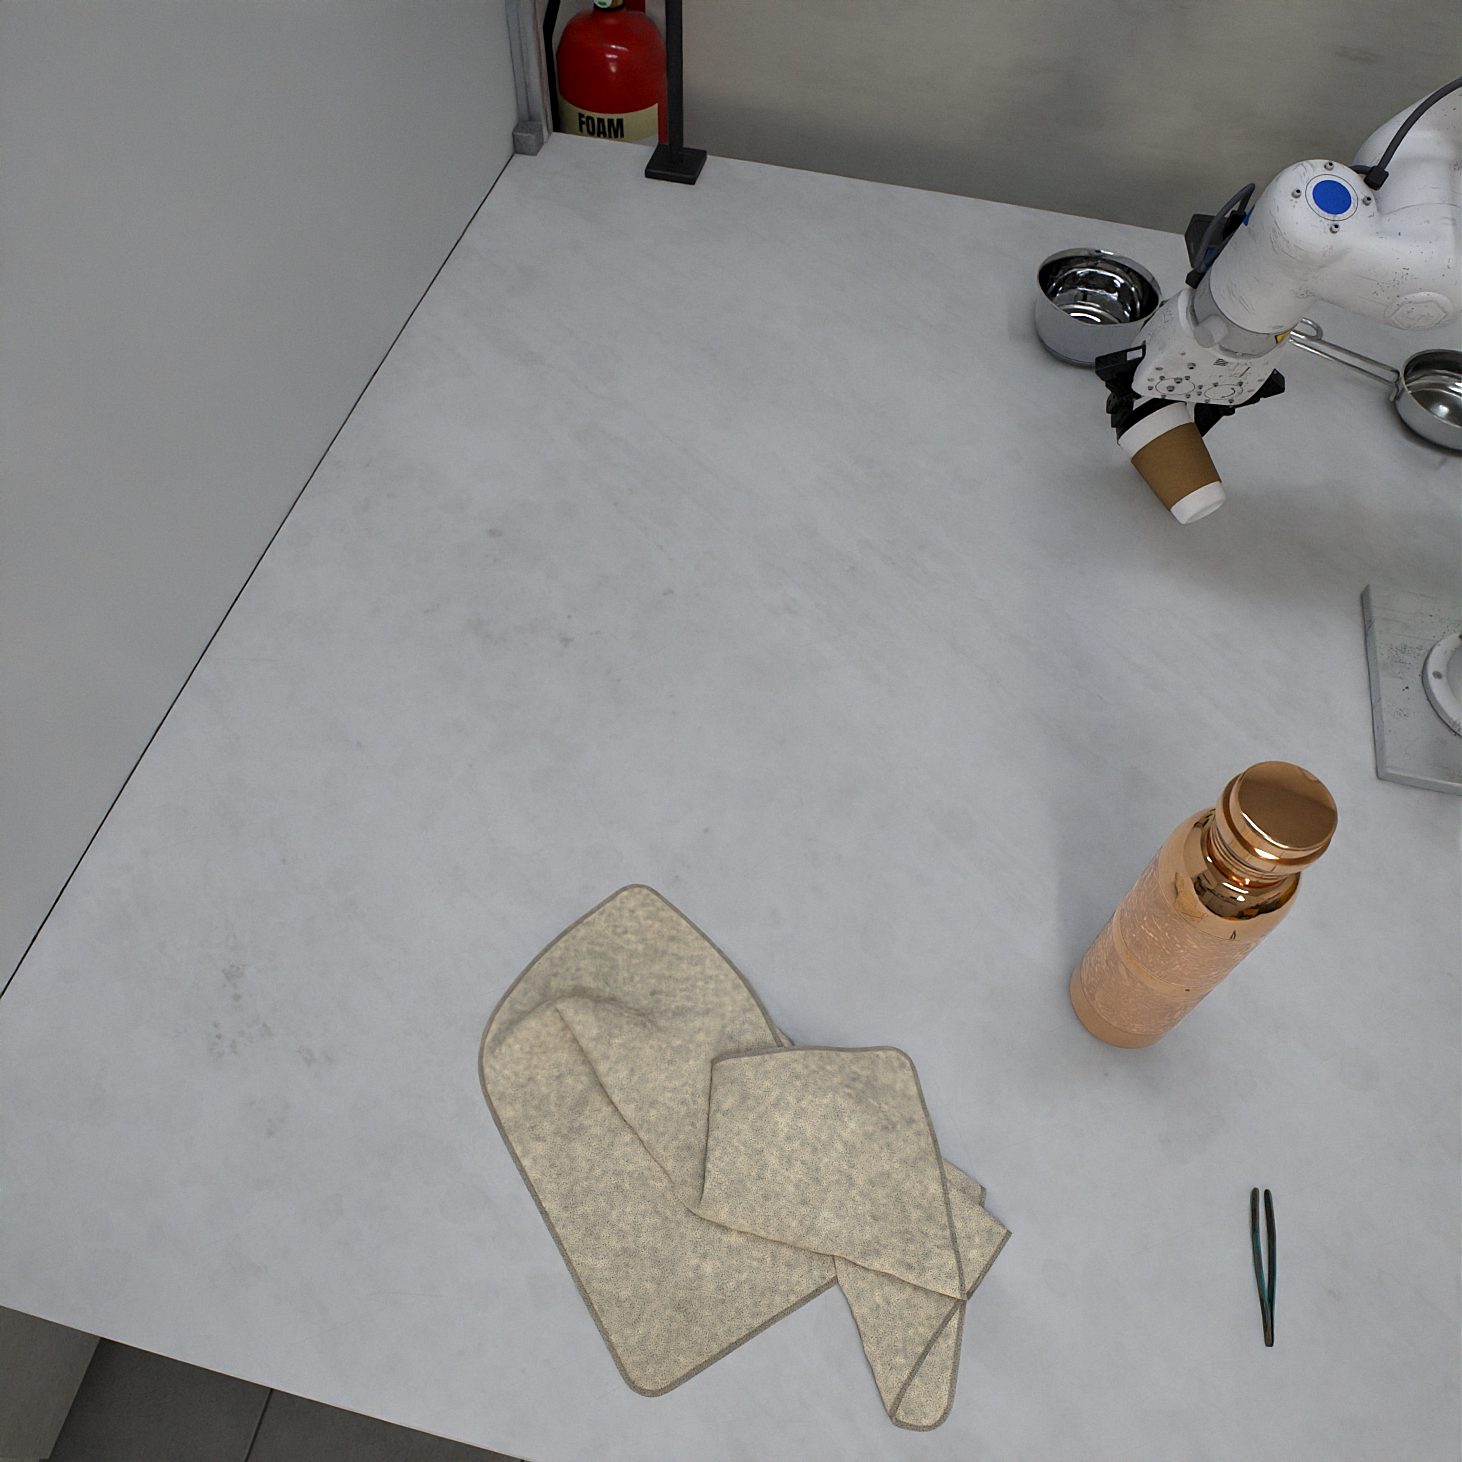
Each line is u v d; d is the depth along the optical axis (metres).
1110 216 1.648
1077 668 0.985
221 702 0.939
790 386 1.166
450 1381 0.681
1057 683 0.976
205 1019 0.796
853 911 0.857
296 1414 1.306
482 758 0.918
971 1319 0.709
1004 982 0.830
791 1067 0.772
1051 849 0.890
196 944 0.825
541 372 1.166
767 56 1.559
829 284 1.259
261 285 0.932
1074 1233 0.738
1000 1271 0.725
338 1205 0.733
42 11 0.649
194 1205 0.730
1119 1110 0.782
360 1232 0.725
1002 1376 0.692
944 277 1.273
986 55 1.499
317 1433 1.296
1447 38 1.361
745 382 1.167
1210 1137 0.774
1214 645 1.004
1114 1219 0.743
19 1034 0.785
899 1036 0.806
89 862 0.857
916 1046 0.803
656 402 1.147
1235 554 1.063
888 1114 0.767
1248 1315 0.713
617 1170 0.749
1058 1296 0.717
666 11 1.215
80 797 0.844
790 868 0.874
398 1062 0.785
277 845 0.870
